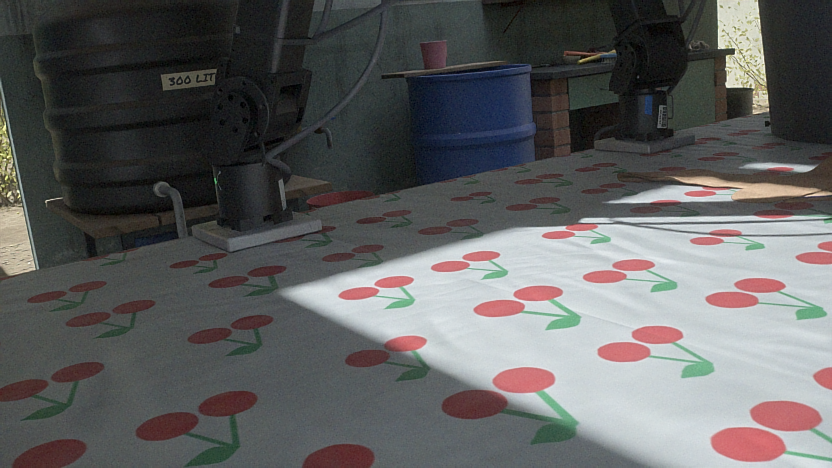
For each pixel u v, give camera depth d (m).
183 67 2.371
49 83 2.453
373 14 0.659
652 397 0.352
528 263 0.573
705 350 0.395
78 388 0.423
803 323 0.416
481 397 0.369
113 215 2.475
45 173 2.970
